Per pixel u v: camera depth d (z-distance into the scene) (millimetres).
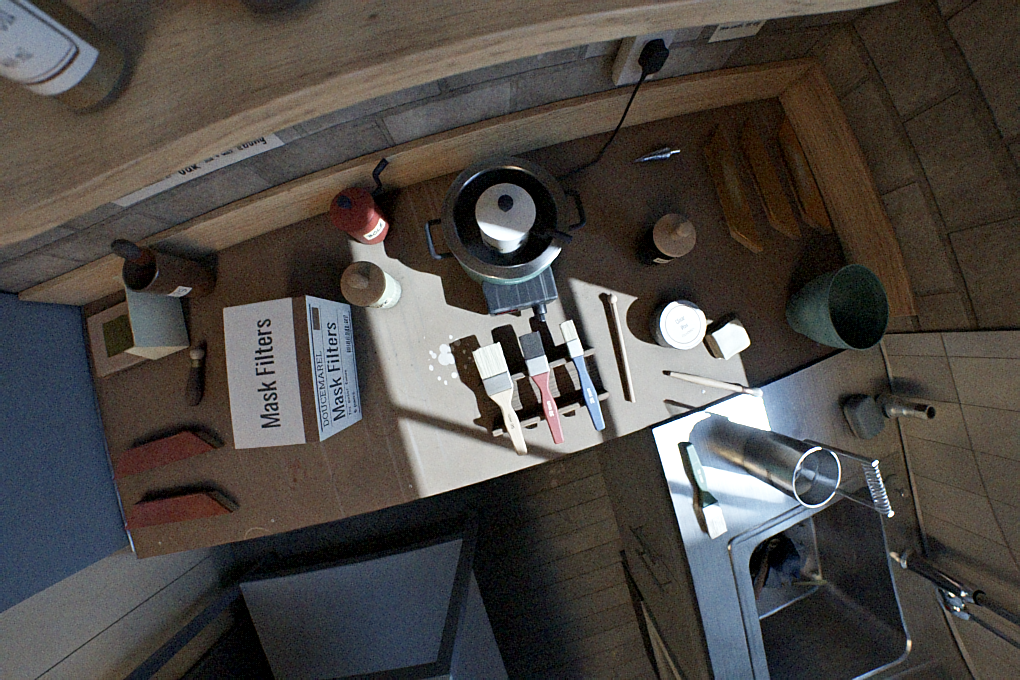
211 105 142
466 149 472
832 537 575
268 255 513
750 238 496
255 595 1077
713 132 522
